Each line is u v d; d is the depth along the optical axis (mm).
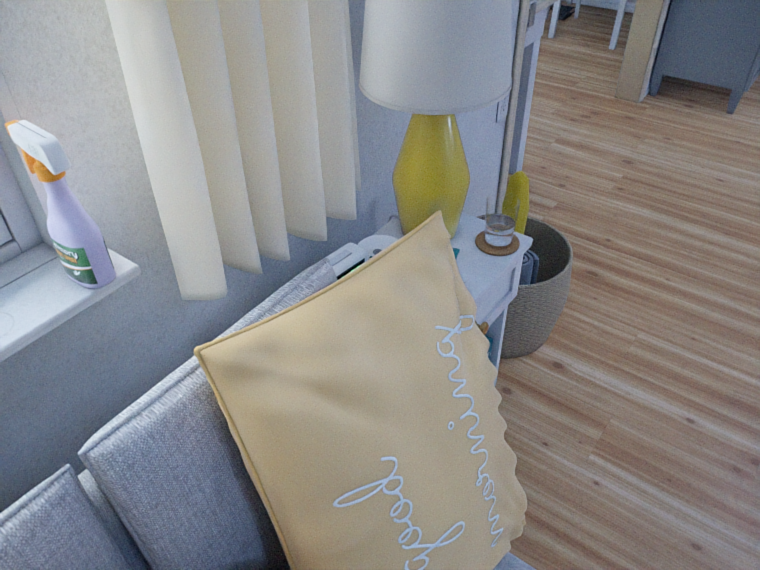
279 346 731
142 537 780
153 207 1062
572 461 1721
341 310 787
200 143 868
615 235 2504
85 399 1099
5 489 1035
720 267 2337
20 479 1051
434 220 952
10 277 913
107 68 903
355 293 810
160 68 727
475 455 901
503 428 981
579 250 2435
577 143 3086
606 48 4031
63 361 1032
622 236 2498
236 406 712
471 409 894
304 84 891
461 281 955
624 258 2391
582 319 2144
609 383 1927
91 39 869
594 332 2095
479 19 1070
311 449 725
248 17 787
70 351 1036
